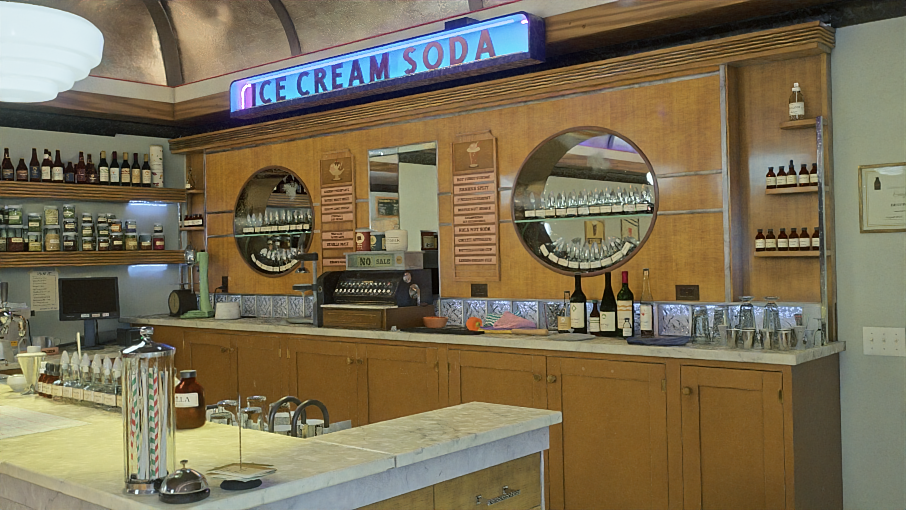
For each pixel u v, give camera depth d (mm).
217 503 1498
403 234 4952
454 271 4900
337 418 4978
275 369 5321
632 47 4321
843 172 3716
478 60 4377
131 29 6065
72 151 6235
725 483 3503
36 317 6021
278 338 5300
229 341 5620
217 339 5704
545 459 4052
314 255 5365
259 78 5577
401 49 4874
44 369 2740
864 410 3669
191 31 6109
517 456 2173
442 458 1967
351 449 1879
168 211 6790
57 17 2328
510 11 4421
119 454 1881
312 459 1794
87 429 2172
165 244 6764
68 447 1964
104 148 6413
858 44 3673
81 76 2545
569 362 3963
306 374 5148
